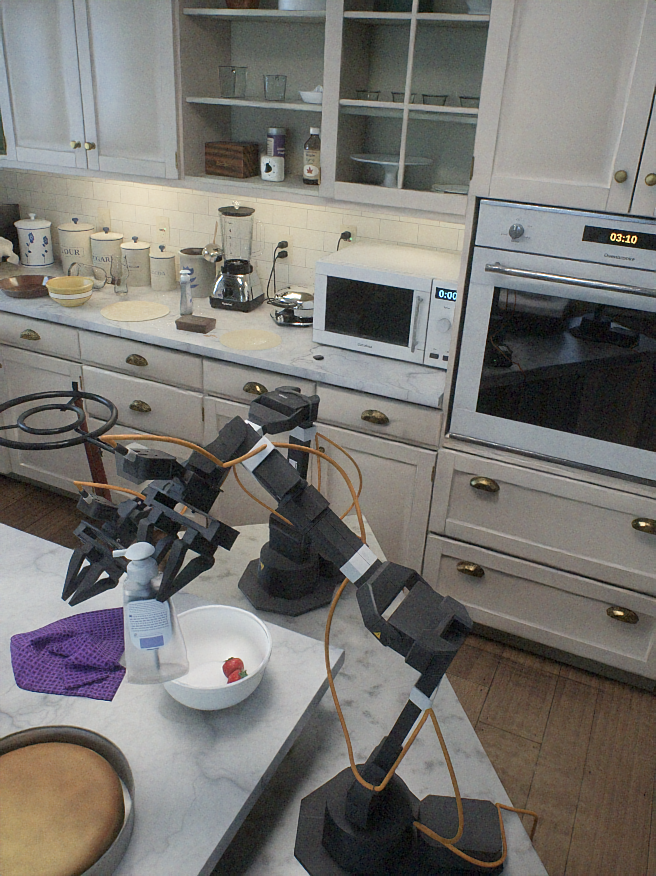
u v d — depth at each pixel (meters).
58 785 0.907
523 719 2.263
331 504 2.552
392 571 0.871
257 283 2.885
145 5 2.401
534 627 2.390
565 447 2.114
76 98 2.656
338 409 2.380
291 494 0.861
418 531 2.434
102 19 2.487
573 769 2.104
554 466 2.159
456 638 0.852
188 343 2.509
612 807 1.996
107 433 2.888
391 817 1.007
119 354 2.694
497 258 1.984
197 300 2.959
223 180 2.557
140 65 2.495
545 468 2.174
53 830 0.853
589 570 2.223
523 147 1.833
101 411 2.853
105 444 2.152
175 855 0.883
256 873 1.009
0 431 3.146
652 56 1.640
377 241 2.743
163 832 0.909
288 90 2.659
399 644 0.823
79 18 2.522
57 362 2.849
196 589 1.553
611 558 2.185
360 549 0.873
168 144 2.570
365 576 0.850
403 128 2.208
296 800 1.115
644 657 2.269
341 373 2.323
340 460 2.457
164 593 0.837
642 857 1.867
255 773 0.993
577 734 2.219
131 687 1.119
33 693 1.098
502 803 1.126
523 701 2.329
